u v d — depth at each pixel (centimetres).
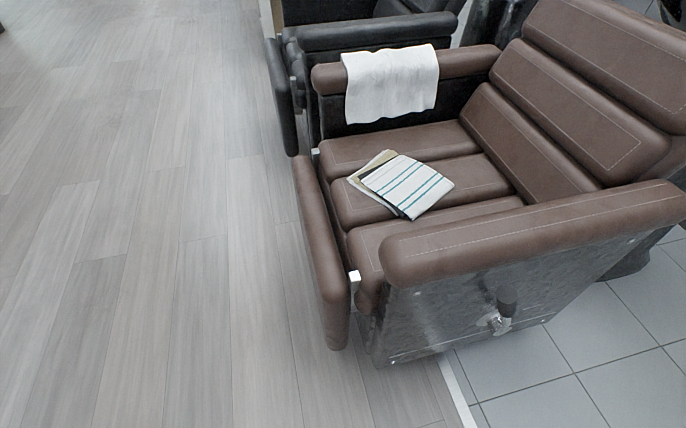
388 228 70.7
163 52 231.9
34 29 259.3
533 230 48.8
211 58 225.6
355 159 85.6
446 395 91.0
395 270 45.5
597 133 62.5
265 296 110.4
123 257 120.7
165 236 126.8
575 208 51.5
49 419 87.5
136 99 191.5
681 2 67.4
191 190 143.0
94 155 158.6
